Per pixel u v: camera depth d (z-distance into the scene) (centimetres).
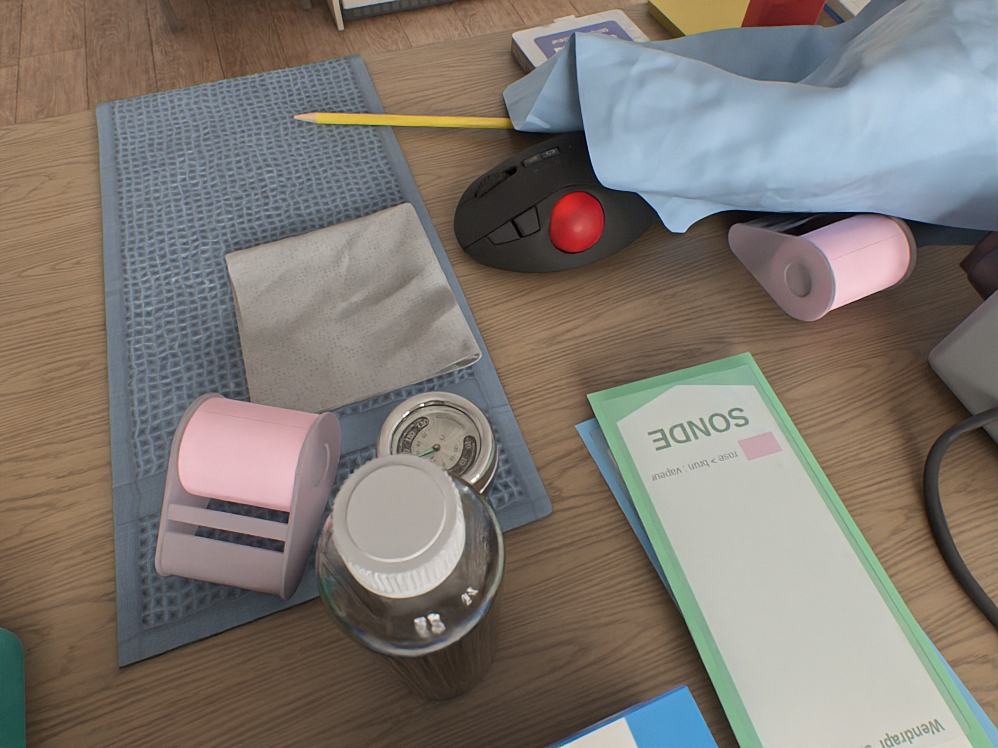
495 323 35.0
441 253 37.3
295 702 25.1
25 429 31.3
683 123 29.0
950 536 28.3
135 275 36.2
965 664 26.0
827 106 26.5
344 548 12.8
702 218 39.5
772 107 27.3
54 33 199.9
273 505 26.3
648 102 29.5
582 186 34.3
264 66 191.7
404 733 24.5
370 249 36.5
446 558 13.1
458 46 49.1
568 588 27.5
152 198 39.6
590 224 33.7
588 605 27.1
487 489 25.4
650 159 30.4
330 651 26.1
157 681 25.4
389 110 44.9
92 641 26.2
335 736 24.5
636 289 36.4
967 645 26.4
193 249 37.3
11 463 30.4
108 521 28.9
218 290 35.7
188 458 25.8
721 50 44.3
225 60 193.2
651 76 29.4
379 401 32.0
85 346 34.0
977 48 26.2
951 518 29.3
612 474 30.2
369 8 203.7
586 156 34.8
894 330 35.0
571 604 27.1
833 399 32.6
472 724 24.7
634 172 31.0
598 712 25.0
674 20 49.7
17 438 31.1
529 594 27.3
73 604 27.0
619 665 25.9
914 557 28.3
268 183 40.3
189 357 33.3
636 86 29.6
